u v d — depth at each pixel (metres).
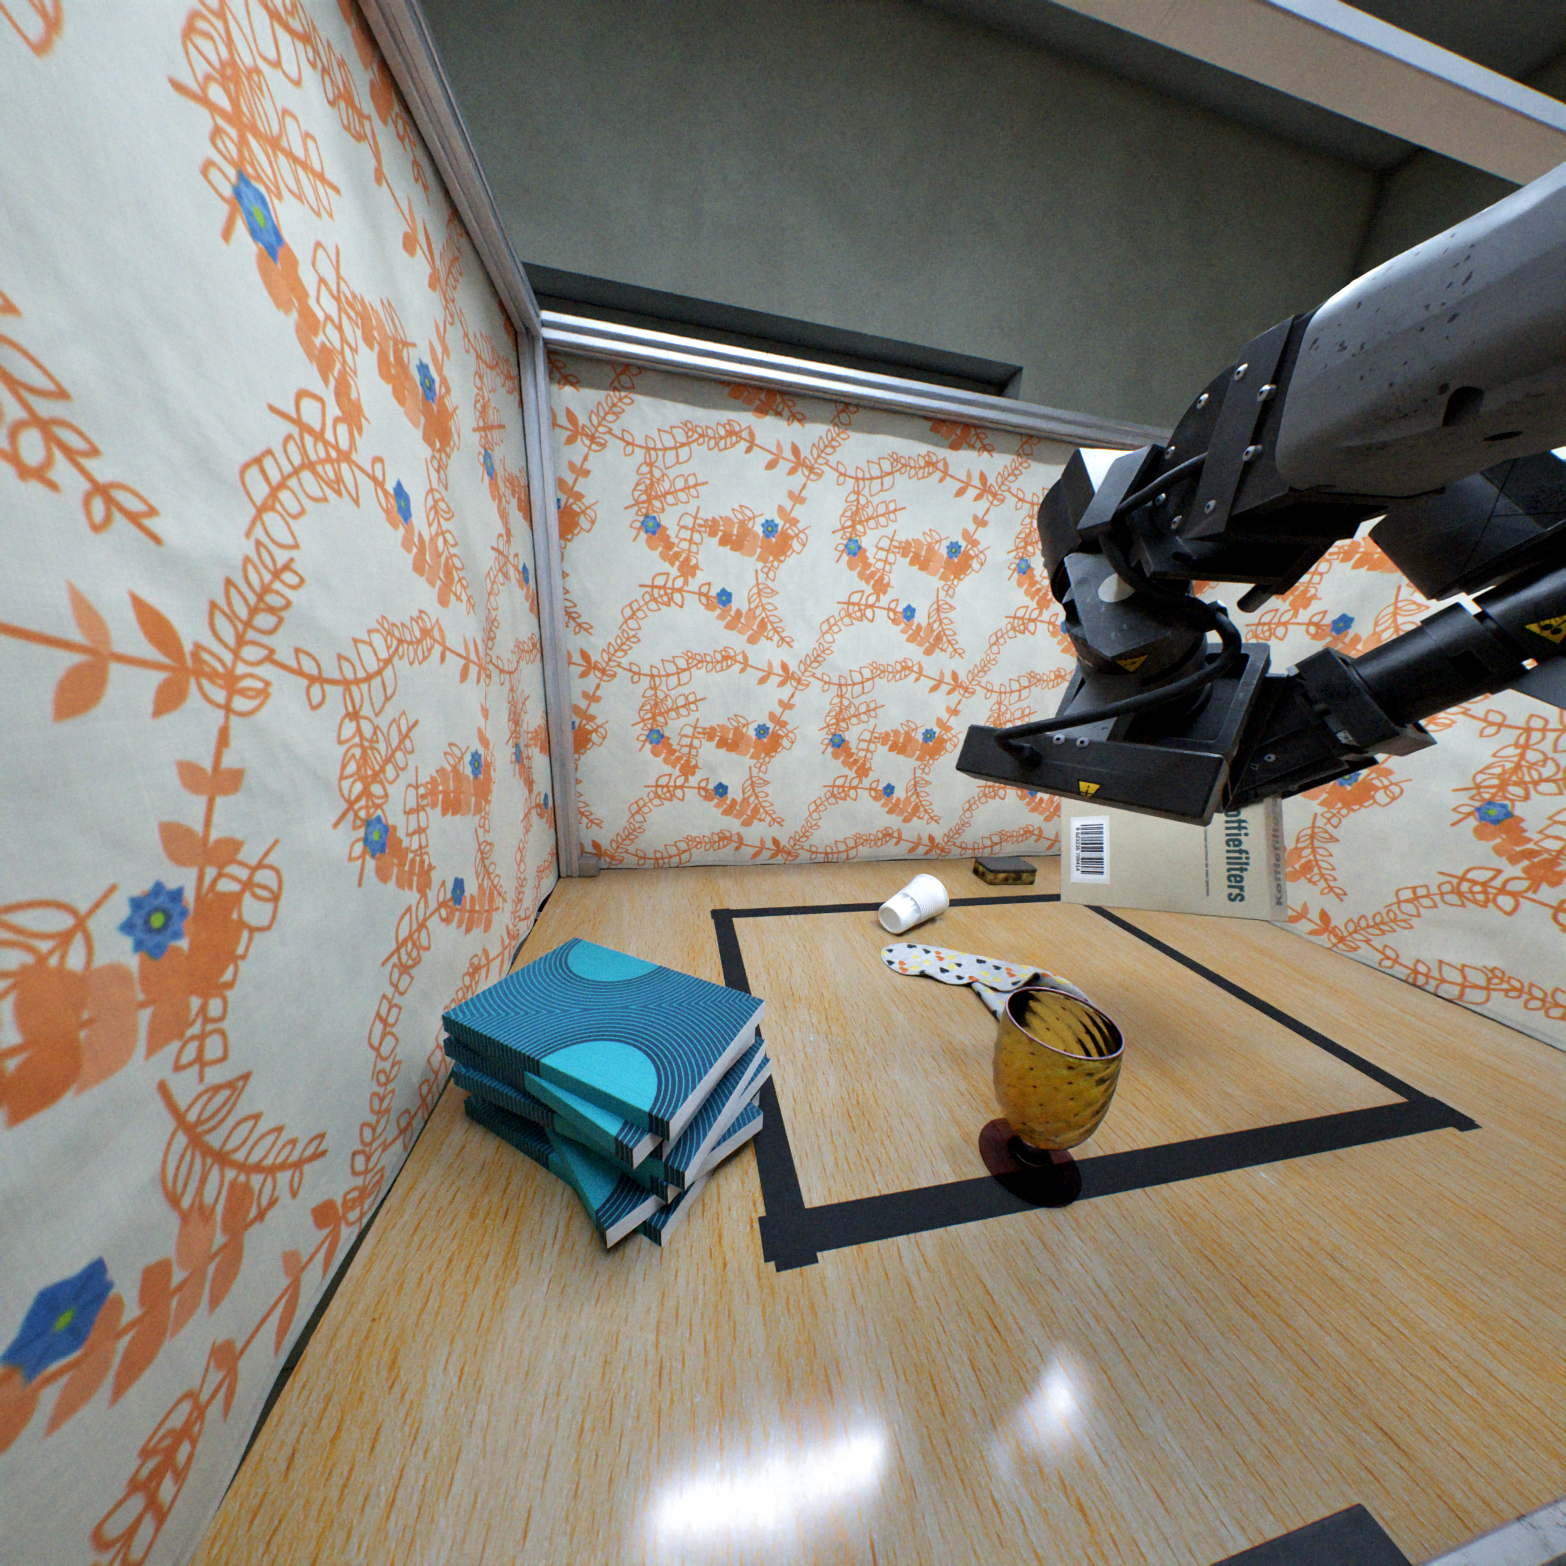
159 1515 0.192
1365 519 0.186
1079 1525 0.223
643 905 0.769
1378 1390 0.272
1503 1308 0.313
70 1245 0.164
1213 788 0.220
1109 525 0.232
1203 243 1.441
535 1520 0.217
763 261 1.242
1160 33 0.336
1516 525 0.278
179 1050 0.206
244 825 0.239
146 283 0.196
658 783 0.870
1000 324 1.391
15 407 0.156
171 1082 0.202
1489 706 0.601
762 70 1.142
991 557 0.878
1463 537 0.292
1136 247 1.408
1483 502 0.285
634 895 0.801
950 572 0.874
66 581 0.169
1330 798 0.747
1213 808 0.231
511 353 0.629
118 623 0.186
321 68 0.291
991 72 1.230
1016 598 0.913
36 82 0.163
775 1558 0.211
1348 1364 0.282
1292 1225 0.355
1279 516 0.193
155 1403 0.190
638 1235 0.327
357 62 0.327
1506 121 0.376
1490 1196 0.384
